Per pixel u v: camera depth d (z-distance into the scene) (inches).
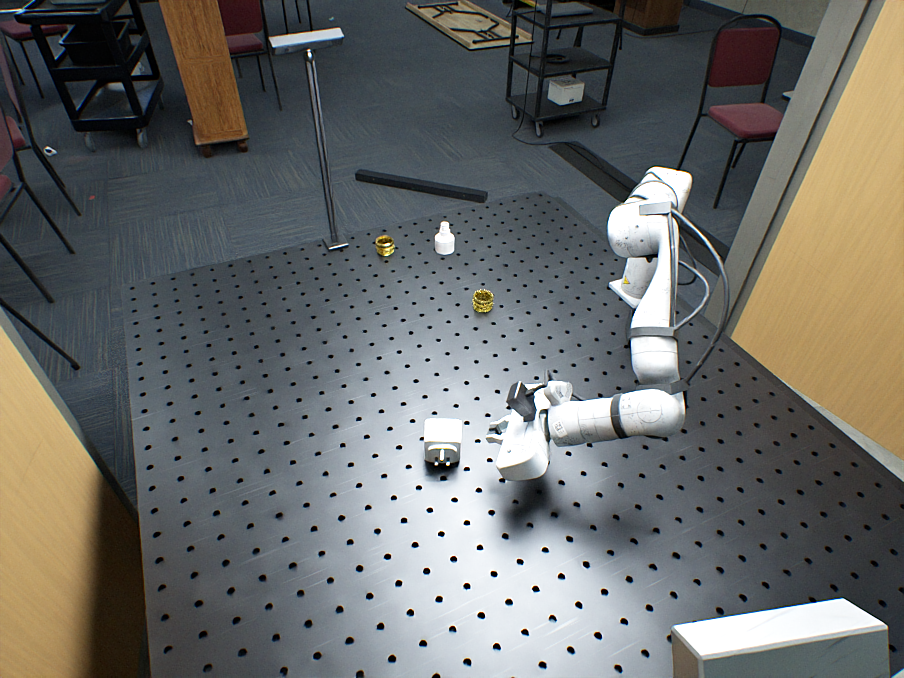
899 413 69.52
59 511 43.63
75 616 43.48
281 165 150.96
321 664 33.64
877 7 58.45
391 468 43.74
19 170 106.74
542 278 61.96
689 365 52.50
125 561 53.75
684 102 189.13
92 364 96.23
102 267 116.42
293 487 42.38
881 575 38.18
